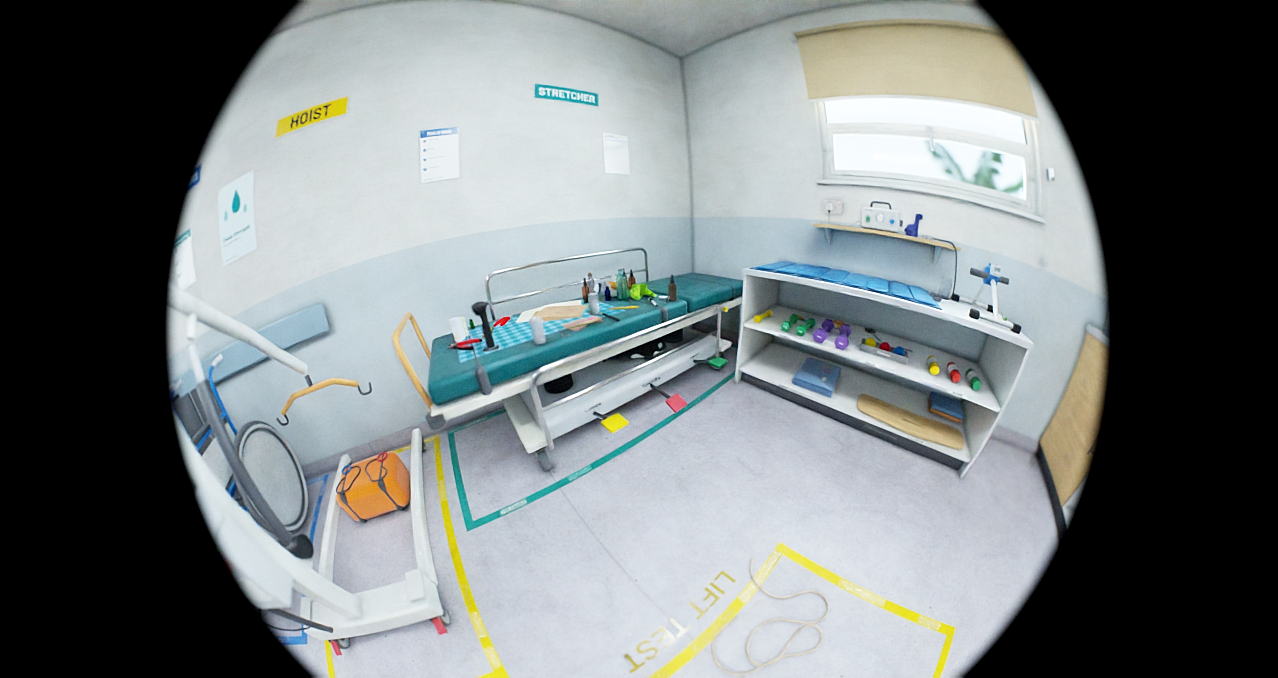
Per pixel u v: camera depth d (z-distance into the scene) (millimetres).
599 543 768
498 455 1168
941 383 691
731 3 838
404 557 548
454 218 1110
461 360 837
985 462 516
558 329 1064
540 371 880
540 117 1204
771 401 1466
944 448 659
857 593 401
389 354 1032
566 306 1384
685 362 1557
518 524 818
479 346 950
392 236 917
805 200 1432
